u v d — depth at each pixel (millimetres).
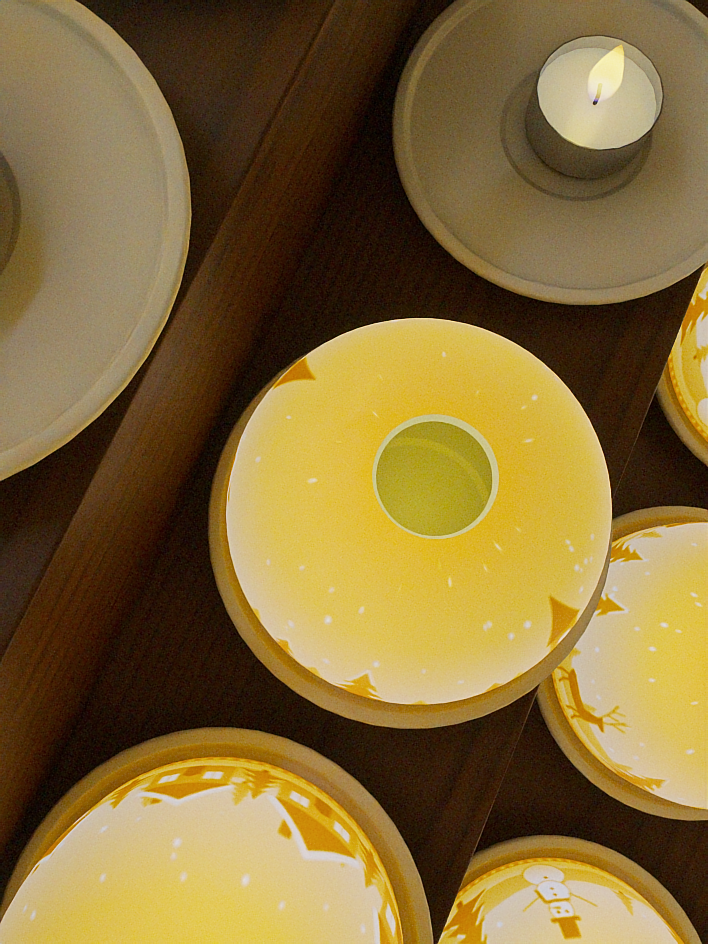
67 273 156
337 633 167
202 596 236
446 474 232
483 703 218
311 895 166
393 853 211
